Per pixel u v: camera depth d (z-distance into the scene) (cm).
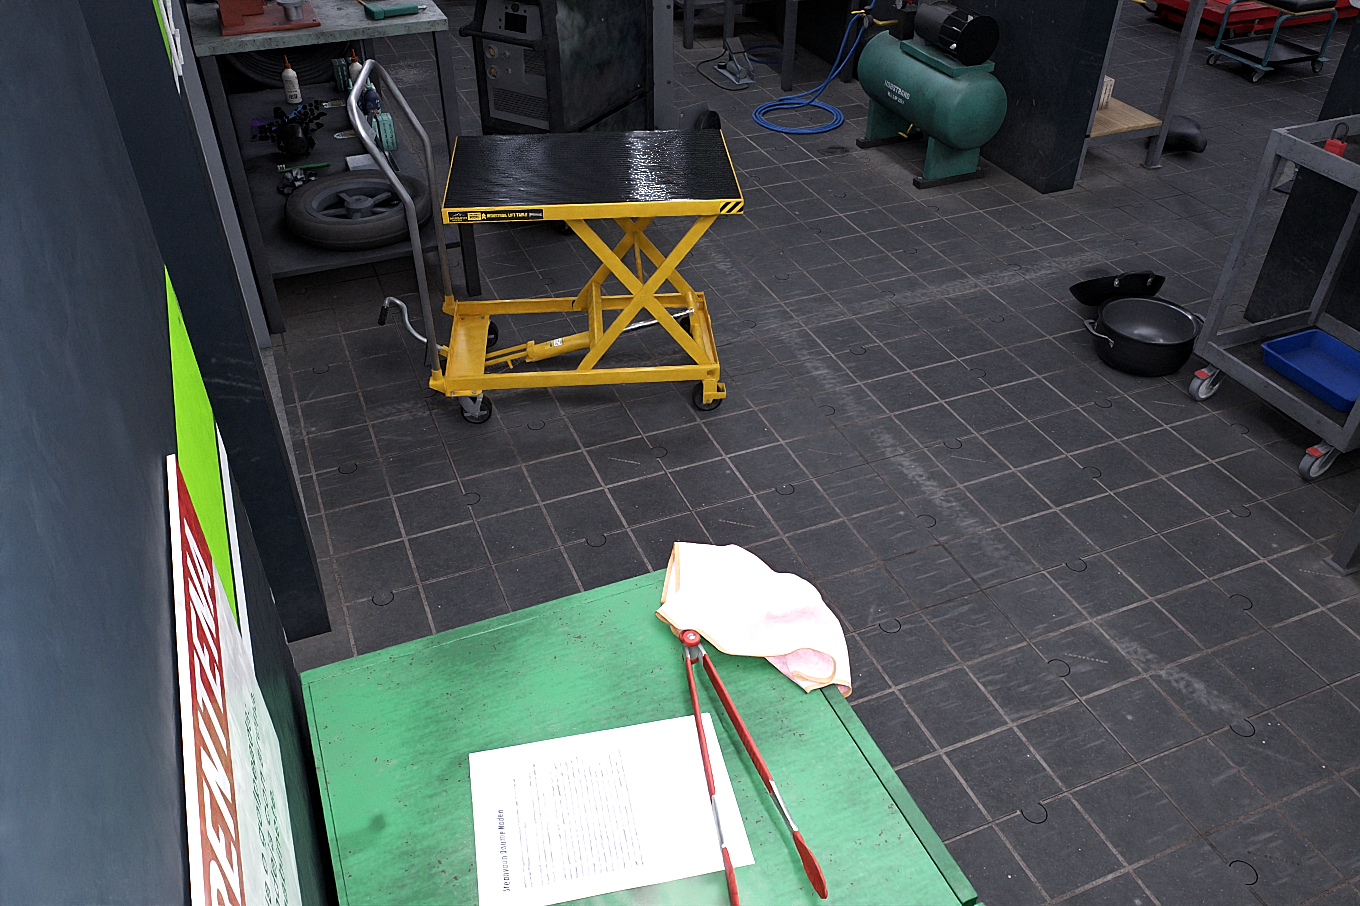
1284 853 188.1
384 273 355.2
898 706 213.3
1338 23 592.9
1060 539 253.0
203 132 277.3
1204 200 405.6
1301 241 310.7
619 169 266.4
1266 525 257.5
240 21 280.3
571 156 272.7
